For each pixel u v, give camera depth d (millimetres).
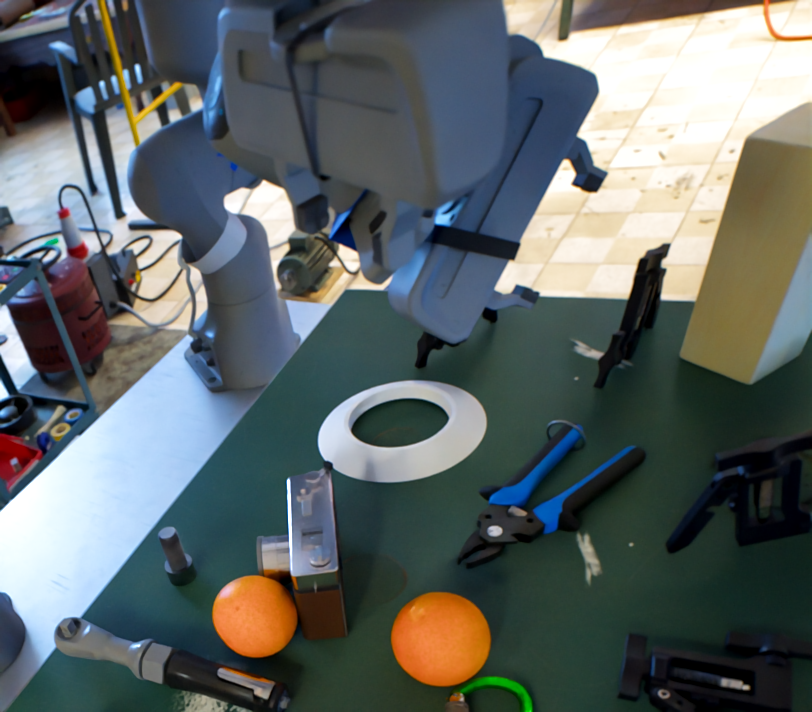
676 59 2875
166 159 972
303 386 936
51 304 2012
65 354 2593
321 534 647
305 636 687
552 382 807
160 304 2886
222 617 654
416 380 877
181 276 2980
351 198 568
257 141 447
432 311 623
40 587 1081
